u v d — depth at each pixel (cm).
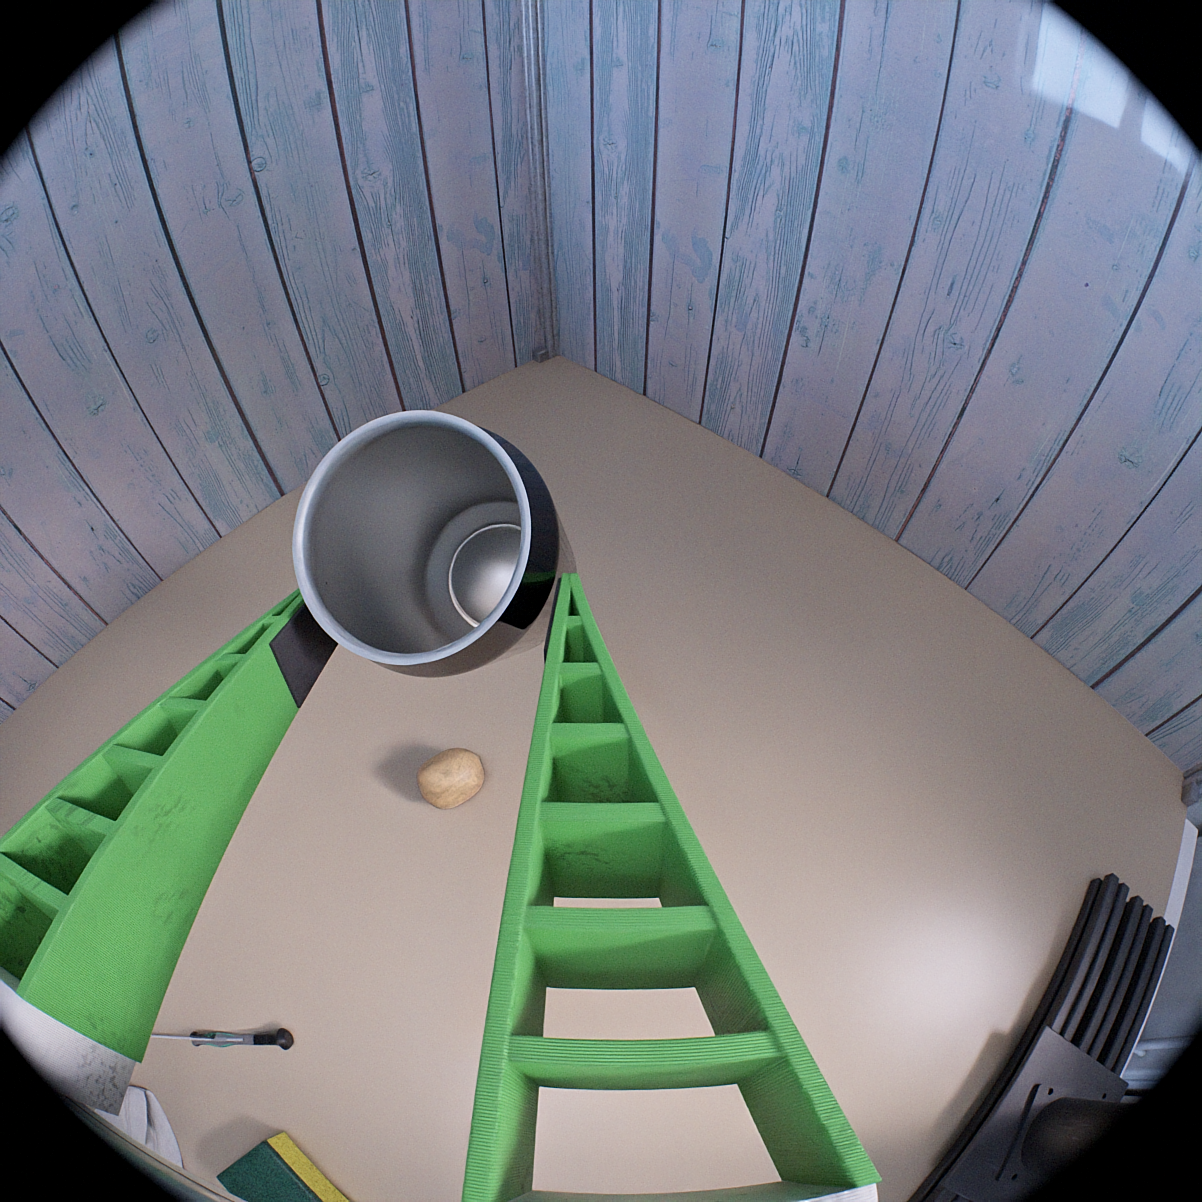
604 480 58.6
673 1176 20.3
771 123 34.0
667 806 6.9
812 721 40.9
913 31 20.1
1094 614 37.6
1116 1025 19.3
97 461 37.4
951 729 39.7
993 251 28.6
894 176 30.4
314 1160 19.0
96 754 7.0
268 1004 26.3
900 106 25.7
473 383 71.0
